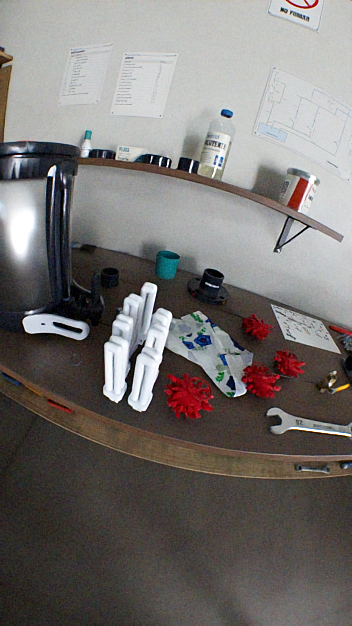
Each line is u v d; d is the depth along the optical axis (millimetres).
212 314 623
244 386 405
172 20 288
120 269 717
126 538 548
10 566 274
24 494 562
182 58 385
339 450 302
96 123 560
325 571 373
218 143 464
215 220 718
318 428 340
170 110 511
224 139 456
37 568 317
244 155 563
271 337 598
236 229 720
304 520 653
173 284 715
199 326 556
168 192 690
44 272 332
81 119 551
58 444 831
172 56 382
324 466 775
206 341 497
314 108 396
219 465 771
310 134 456
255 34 283
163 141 583
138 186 693
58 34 307
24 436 790
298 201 489
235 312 664
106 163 471
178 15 273
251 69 372
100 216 783
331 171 505
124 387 314
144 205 732
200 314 605
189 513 699
